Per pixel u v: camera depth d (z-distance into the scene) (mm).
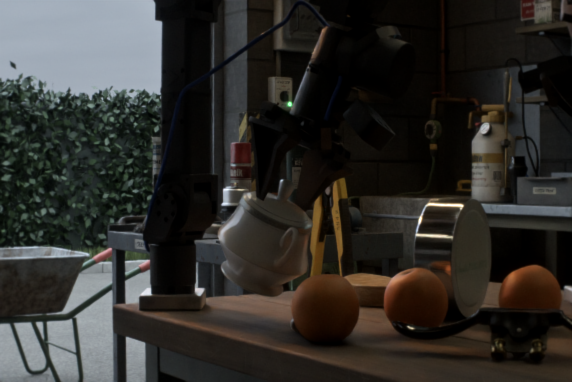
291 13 1261
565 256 4296
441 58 4900
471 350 1007
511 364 930
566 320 950
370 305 1340
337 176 1224
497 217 3824
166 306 1302
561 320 952
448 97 4764
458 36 4860
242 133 4387
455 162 4883
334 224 1469
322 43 1184
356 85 1179
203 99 1319
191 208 1293
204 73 1320
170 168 1309
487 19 4696
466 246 1217
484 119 3969
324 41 1182
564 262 4293
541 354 933
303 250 1170
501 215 3807
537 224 3658
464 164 4832
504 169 3914
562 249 4284
